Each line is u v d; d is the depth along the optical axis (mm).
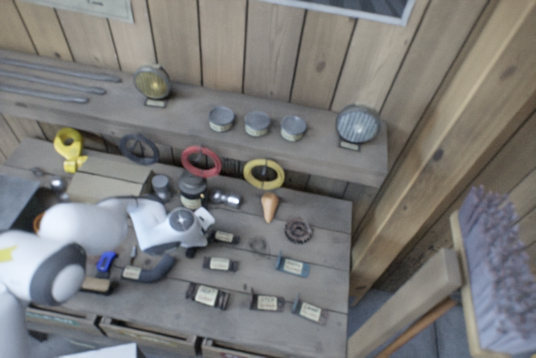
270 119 1178
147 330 1658
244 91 1232
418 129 1235
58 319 1519
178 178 1552
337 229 1477
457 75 1034
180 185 1347
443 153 1108
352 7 954
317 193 1601
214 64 1168
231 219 1458
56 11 1121
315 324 1245
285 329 1226
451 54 1010
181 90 1220
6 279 657
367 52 1048
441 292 685
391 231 1480
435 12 931
